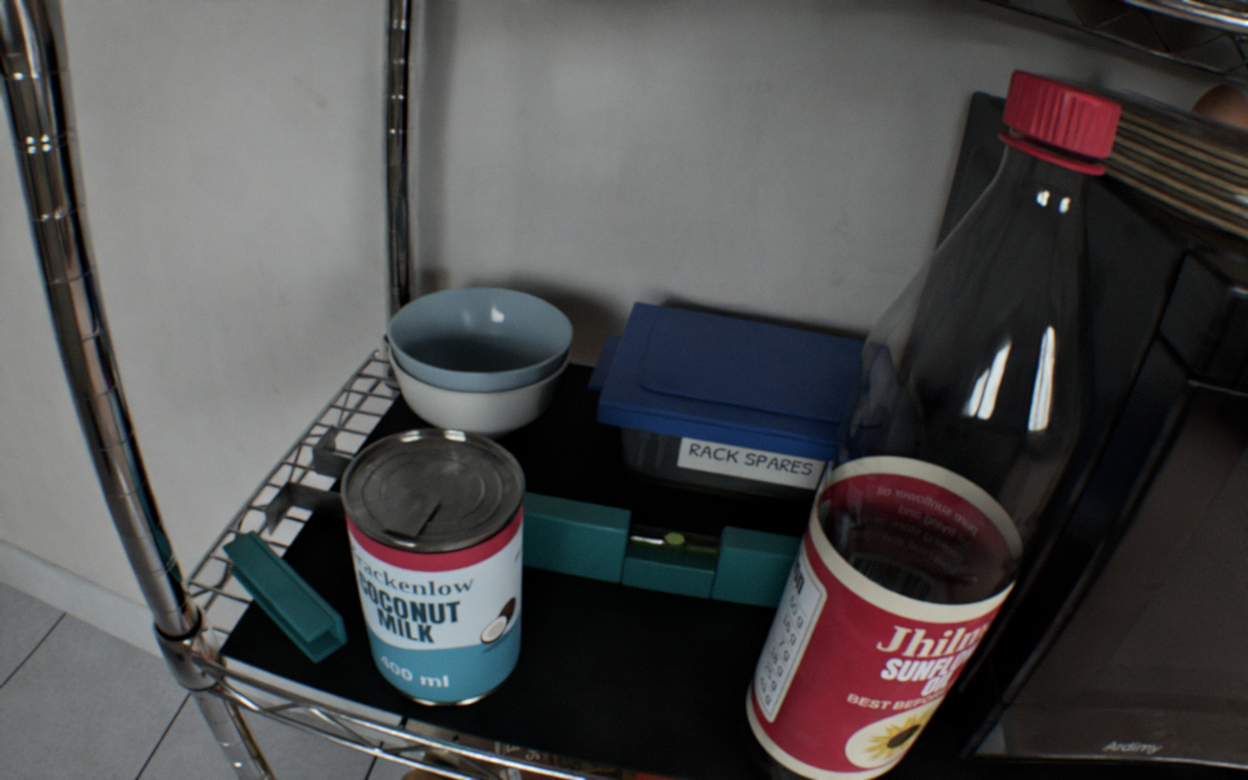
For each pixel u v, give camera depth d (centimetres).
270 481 45.3
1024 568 28.9
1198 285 19.1
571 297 62.0
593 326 63.0
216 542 39.7
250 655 33.4
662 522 45.6
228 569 41.1
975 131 43.8
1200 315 18.9
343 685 33.0
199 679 34.3
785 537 39.5
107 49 56.1
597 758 31.5
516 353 54.5
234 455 78.8
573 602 39.5
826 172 53.3
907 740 27.8
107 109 59.3
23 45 18.1
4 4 17.3
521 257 60.9
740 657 37.2
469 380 44.5
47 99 19.4
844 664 25.3
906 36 47.1
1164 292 21.3
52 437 85.8
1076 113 16.7
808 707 27.3
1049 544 27.2
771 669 29.3
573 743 32.0
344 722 102.3
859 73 49.1
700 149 54.1
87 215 22.8
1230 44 41.5
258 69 55.7
